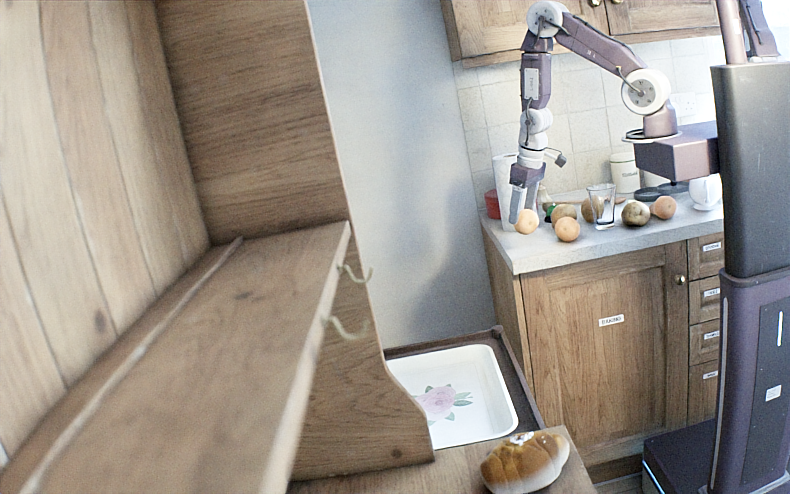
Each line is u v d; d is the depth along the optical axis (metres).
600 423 1.702
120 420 0.310
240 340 0.402
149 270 0.540
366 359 0.774
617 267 1.566
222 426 0.289
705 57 1.974
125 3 0.558
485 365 1.408
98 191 0.464
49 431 0.304
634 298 1.593
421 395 1.334
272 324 0.421
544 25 1.285
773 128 1.024
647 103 1.206
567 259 1.516
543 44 1.318
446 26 1.903
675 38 1.683
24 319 0.329
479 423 1.176
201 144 0.695
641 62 1.225
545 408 1.681
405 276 2.196
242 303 0.482
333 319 0.433
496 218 1.945
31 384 0.321
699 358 1.650
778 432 1.206
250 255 0.642
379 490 0.777
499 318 2.083
